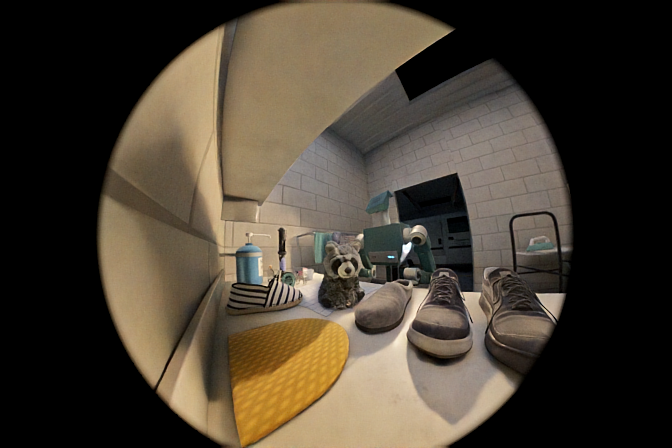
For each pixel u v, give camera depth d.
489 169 1.094
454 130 1.357
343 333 0.221
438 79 0.951
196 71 0.057
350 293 0.369
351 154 2.328
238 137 0.260
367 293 0.456
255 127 0.244
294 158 0.388
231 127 0.225
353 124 1.895
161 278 0.076
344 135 2.174
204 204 0.231
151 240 0.064
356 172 2.351
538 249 0.618
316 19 0.072
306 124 0.262
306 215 1.447
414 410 0.070
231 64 0.105
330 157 1.865
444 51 0.629
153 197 0.062
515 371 0.059
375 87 1.233
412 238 0.663
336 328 0.240
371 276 1.070
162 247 0.081
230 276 0.850
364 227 2.284
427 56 0.733
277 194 1.221
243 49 0.091
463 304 0.171
